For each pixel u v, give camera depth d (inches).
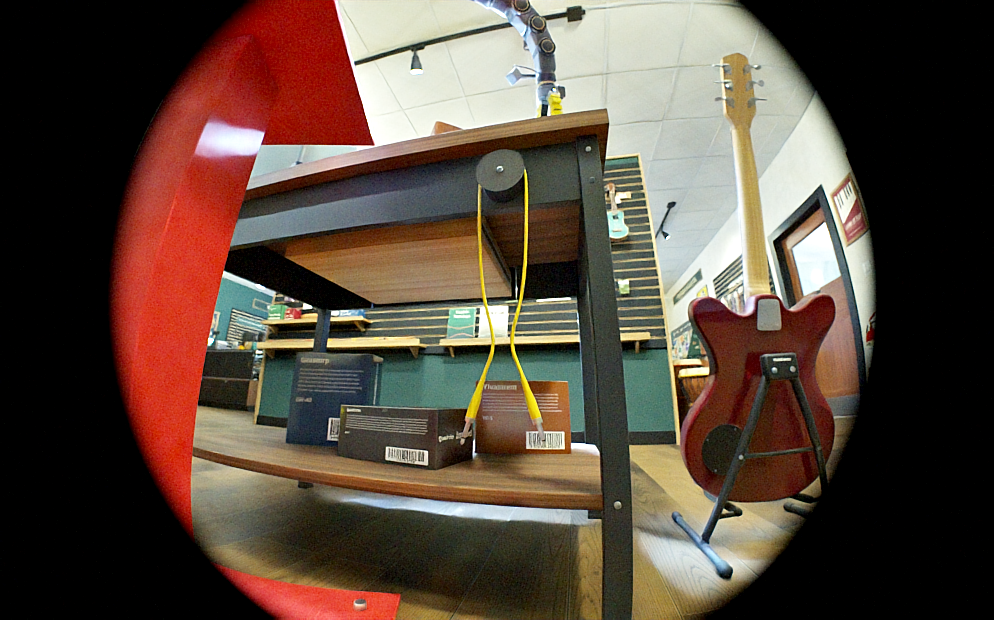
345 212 24.72
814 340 23.34
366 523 30.14
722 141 130.09
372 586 18.94
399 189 24.13
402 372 108.35
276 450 25.12
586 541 26.80
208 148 12.34
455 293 40.84
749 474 23.90
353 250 29.16
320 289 46.63
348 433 25.13
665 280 293.66
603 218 19.41
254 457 21.42
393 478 18.79
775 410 23.77
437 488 17.55
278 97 17.82
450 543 26.59
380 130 130.33
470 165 23.29
